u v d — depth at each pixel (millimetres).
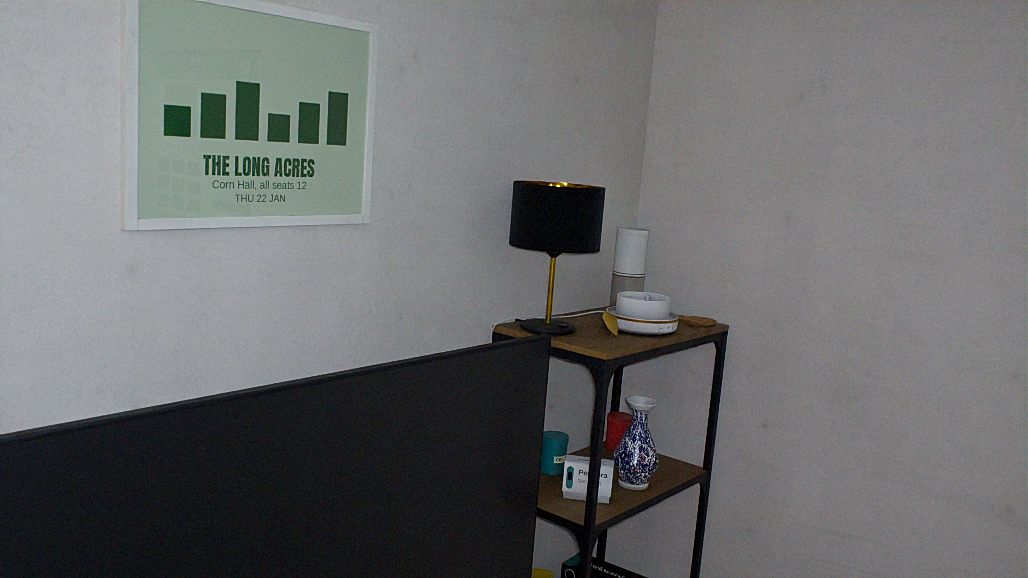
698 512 2530
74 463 1244
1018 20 1996
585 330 2227
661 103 2591
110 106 1428
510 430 1993
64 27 1356
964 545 2157
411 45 1888
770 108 2381
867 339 2266
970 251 2097
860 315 2273
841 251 2291
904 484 2236
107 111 1426
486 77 2078
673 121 2570
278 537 1541
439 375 1785
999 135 2038
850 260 2278
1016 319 2046
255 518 1497
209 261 1608
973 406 2120
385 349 1975
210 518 1429
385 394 1680
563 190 2035
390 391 1688
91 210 1432
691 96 2527
